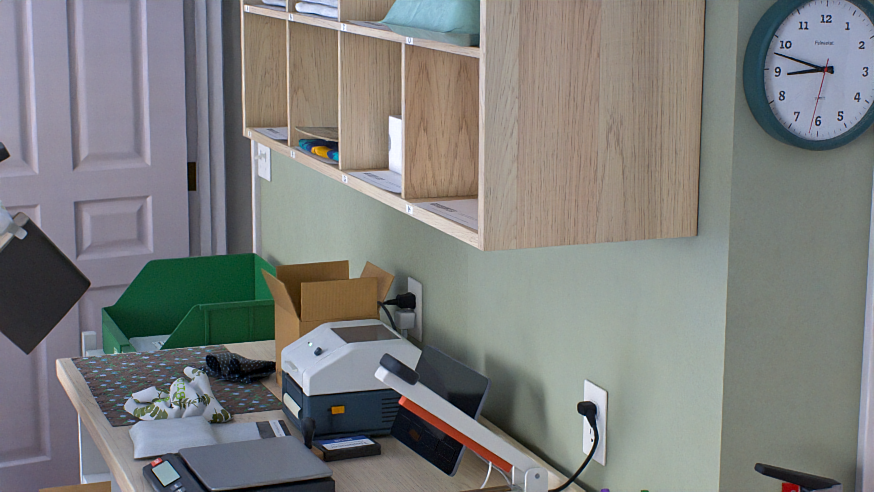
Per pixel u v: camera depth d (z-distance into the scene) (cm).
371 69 251.3
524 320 263.8
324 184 363.3
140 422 284.3
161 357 337.3
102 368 328.6
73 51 472.0
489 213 198.6
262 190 414.5
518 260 264.5
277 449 266.1
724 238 203.6
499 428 276.8
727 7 199.4
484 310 279.6
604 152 202.7
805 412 211.6
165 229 494.8
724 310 204.8
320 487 254.6
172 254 497.3
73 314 484.8
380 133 253.7
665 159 205.9
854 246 209.6
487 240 199.2
